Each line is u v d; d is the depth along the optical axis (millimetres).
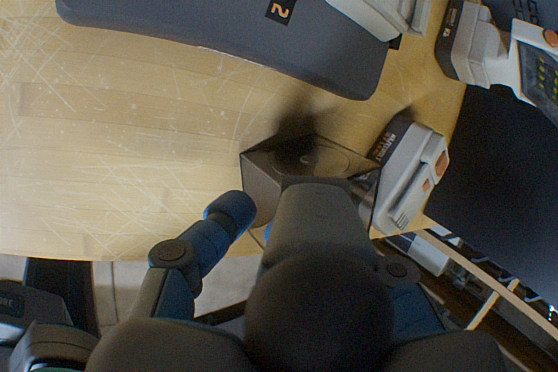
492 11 341
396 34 179
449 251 985
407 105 306
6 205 120
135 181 176
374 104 272
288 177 86
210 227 125
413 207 274
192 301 92
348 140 272
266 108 208
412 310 76
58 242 155
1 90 93
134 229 189
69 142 138
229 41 137
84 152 147
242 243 255
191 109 177
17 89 101
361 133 279
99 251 179
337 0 149
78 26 110
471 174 390
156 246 108
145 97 156
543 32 131
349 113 257
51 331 152
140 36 136
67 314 268
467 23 248
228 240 130
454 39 266
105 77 136
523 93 251
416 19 153
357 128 272
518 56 197
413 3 156
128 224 185
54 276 539
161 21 112
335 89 197
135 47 138
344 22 168
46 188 138
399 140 275
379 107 278
